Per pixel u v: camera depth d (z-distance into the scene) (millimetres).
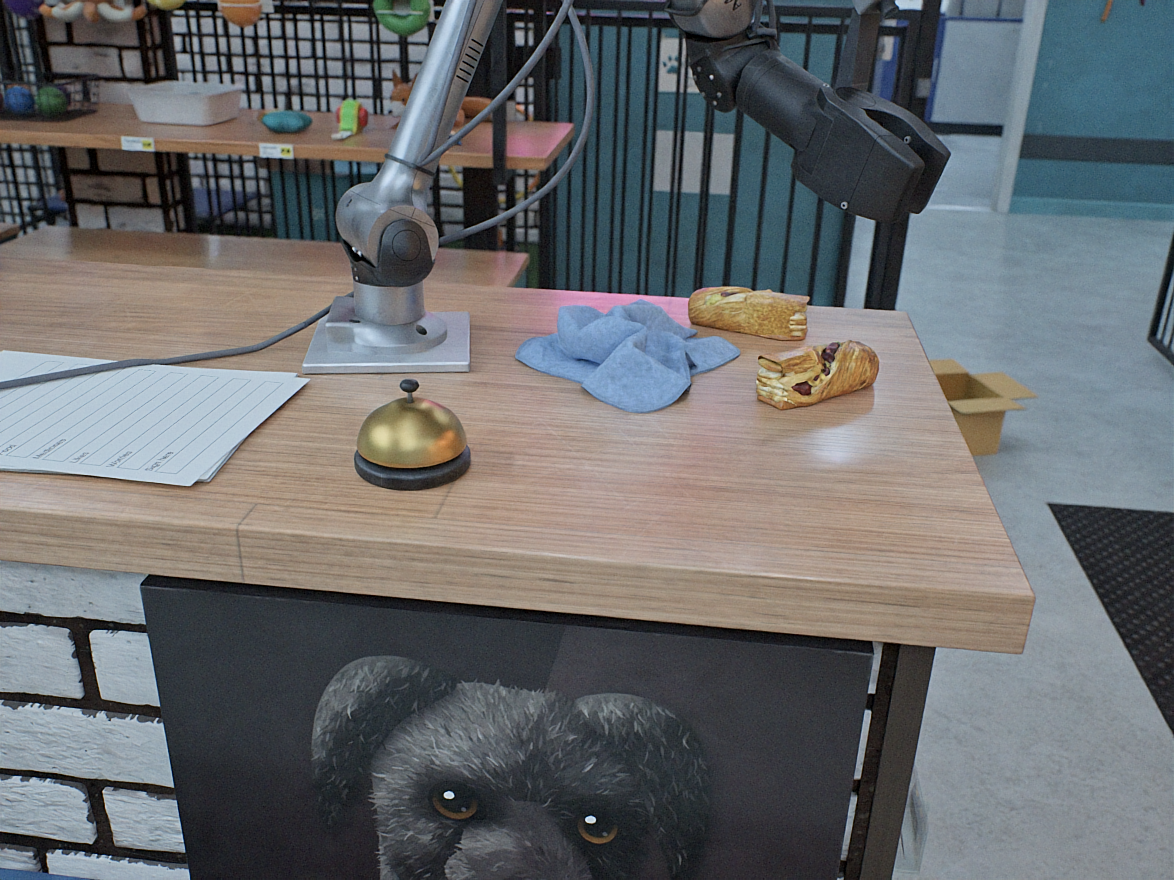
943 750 1948
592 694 761
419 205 969
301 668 784
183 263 2570
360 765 815
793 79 1030
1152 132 5661
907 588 681
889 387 984
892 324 1147
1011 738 1982
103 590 808
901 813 794
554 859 829
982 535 741
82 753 878
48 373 932
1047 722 2026
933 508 774
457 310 1154
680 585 701
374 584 731
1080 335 4065
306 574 734
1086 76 5591
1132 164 5738
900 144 954
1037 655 2217
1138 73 5555
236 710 808
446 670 768
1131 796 1854
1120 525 2722
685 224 3854
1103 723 2027
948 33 7990
